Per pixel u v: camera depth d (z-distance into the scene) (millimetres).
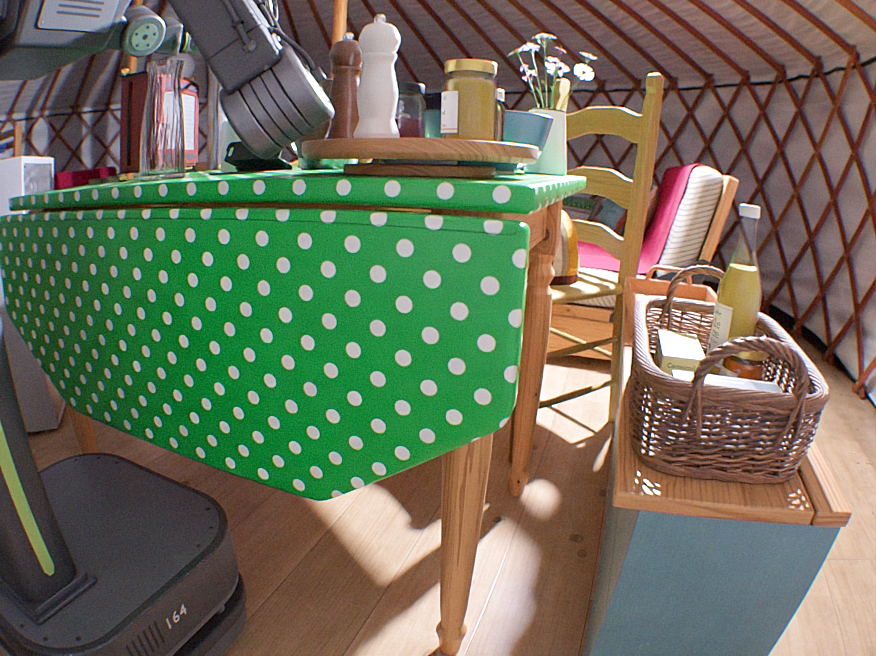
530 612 887
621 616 574
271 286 585
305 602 898
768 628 507
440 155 556
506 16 3856
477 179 591
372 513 1188
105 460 869
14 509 462
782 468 498
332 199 567
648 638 570
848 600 749
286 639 801
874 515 1000
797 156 2469
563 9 3430
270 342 606
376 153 559
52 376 826
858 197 1880
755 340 459
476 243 493
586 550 1056
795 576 479
